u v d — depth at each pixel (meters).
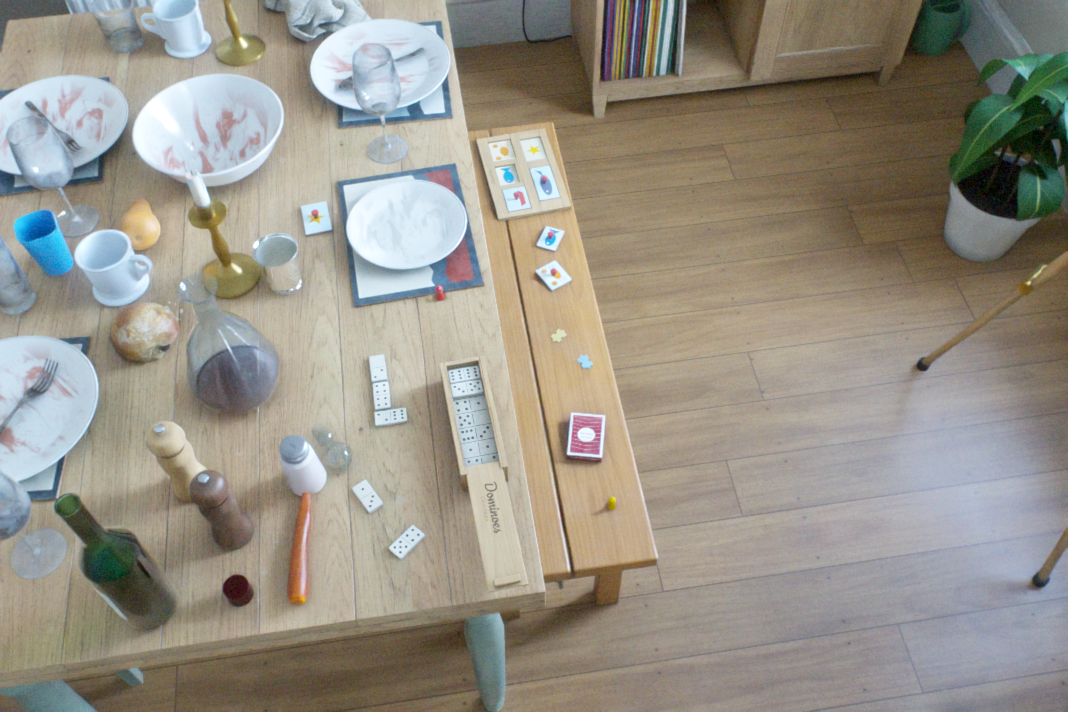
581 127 3.005
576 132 2.993
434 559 1.412
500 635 1.694
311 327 1.645
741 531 2.257
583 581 2.195
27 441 1.516
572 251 2.132
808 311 2.605
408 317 1.654
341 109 1.934
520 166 2.264
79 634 1.357
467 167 1.848
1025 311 2.596
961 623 2.131
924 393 2.458
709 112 3.035
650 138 2.975
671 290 2.650
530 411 1.907
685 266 2.696
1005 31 2.966
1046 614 2.140
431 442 1.520
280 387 1.579
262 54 2.033
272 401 1.565
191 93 1.854
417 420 1.542
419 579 1.396
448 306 1.666
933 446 2.374
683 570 2.206
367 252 1.708
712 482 2.328
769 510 2.286
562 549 1.747
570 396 1.925
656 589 2.182
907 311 2.601
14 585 1.398
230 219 1.783
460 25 3.155
